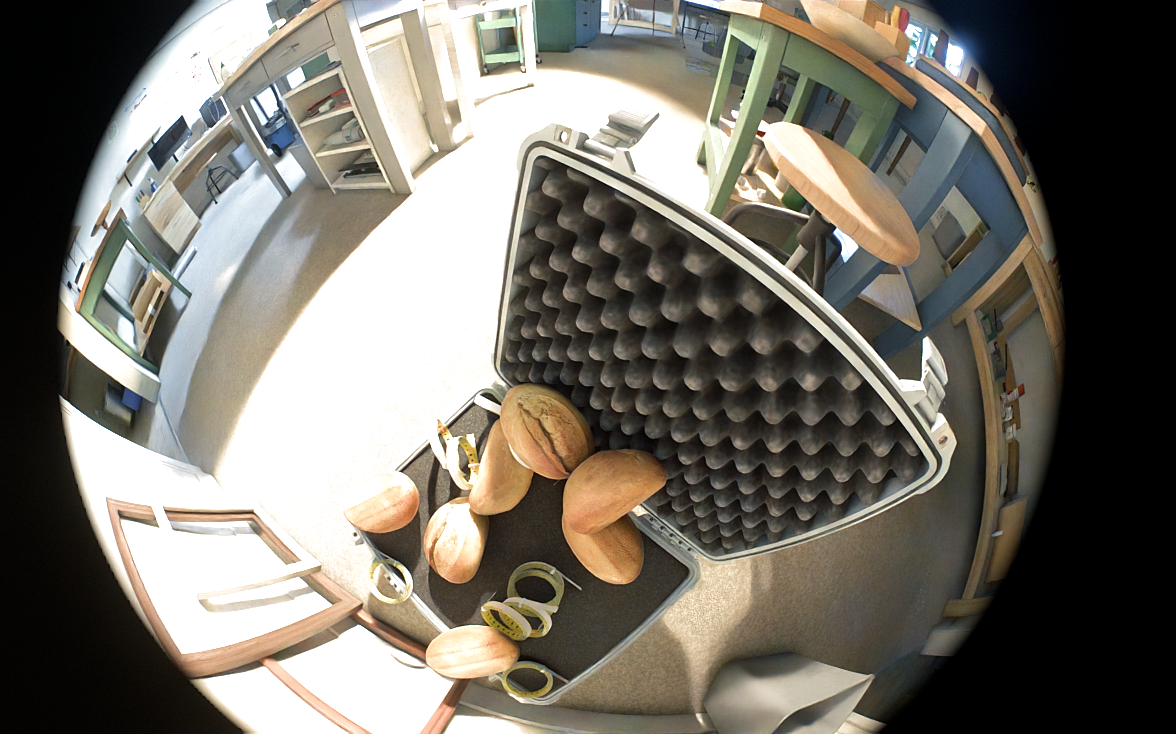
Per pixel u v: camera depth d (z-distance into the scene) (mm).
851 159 323
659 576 397
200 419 641
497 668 275
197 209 1485
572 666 323
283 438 641
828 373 182
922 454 129
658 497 395
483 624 362
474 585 396
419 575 398
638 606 374
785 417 234
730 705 242
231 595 212
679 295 249
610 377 342
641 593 385
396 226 973
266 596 305
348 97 689
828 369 182
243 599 234
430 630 450
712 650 406
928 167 217
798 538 247
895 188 1322
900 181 1436
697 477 322
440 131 1095
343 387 712
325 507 568
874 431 163
